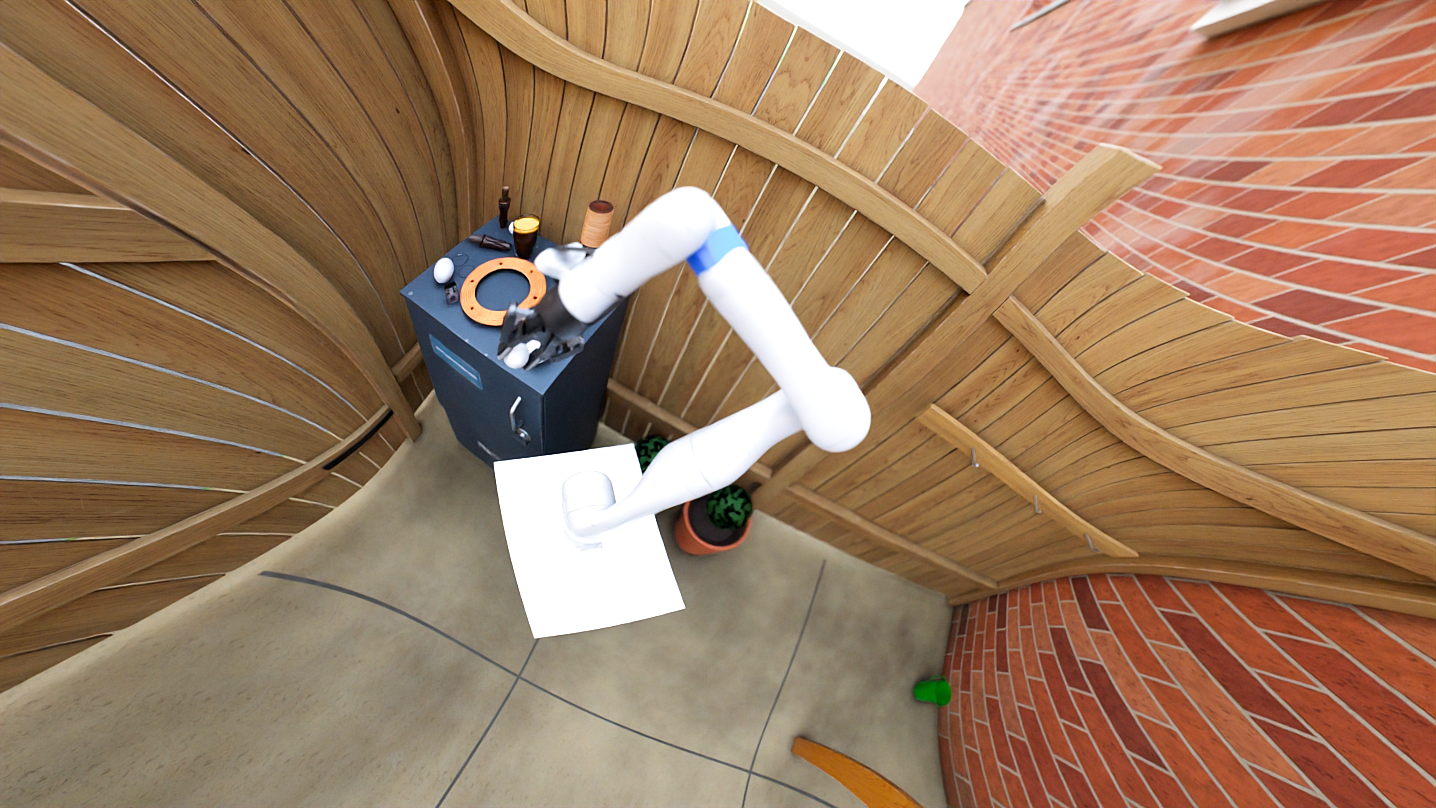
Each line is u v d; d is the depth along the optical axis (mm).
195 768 972
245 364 808
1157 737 1176
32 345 678
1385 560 955
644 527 963
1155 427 868
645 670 1425
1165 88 2640
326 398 971
